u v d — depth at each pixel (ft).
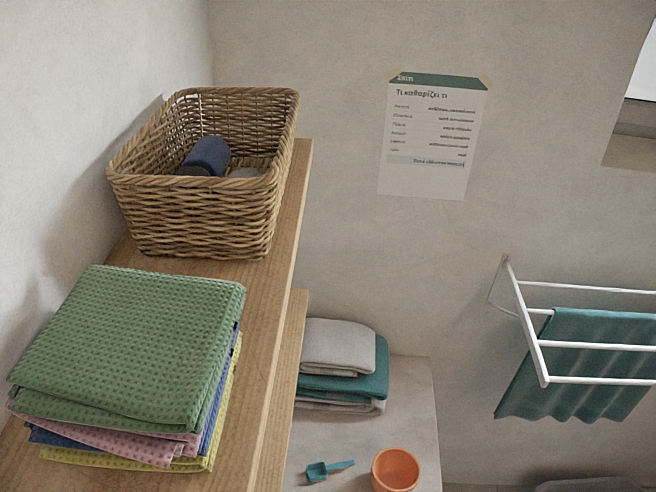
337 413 4.166
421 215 3.587
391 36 2.768
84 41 1.494
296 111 1.951
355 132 3.249
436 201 3.481
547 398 3.749
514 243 3.579
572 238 3.432
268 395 1.329
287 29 2.863
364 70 2.949
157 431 0.966
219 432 1.201
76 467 1.134
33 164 1.311
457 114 3.009
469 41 2.680
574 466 5.642
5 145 1.173
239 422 1.233
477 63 2.759
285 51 2.961
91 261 1.724
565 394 3.779
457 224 3.575
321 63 2.972
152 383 1.056
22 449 1.172
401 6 2.633
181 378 1.059
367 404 4.057
